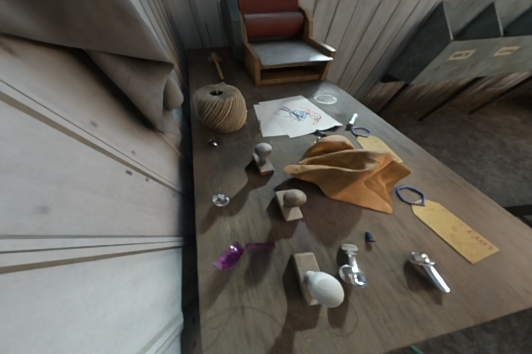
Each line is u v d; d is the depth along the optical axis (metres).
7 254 0.074
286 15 0.517
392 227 0.229
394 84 1.312
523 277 0.190
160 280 0.177
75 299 0.098
